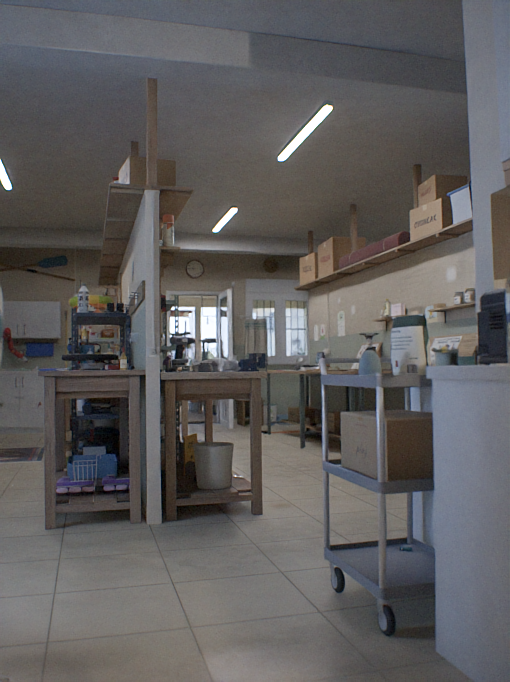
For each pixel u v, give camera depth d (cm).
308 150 549.2
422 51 374.0
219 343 1012.3
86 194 676.3
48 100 435.6
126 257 557.3
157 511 364.9
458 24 343.1
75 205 720.9
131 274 491.6
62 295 956.6
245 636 208.2
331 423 682.7
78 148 533.9
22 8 317.7
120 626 217.1
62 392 363.7
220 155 559.3
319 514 383.0
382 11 330.4
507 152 205.1
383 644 200.0
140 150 542.5
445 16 335.0
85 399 528.0
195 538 332.1
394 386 208.1
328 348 798.3
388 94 384.7
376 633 208.7
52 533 343.4
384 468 206.2
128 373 364.8
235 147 539.4
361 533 337.2
